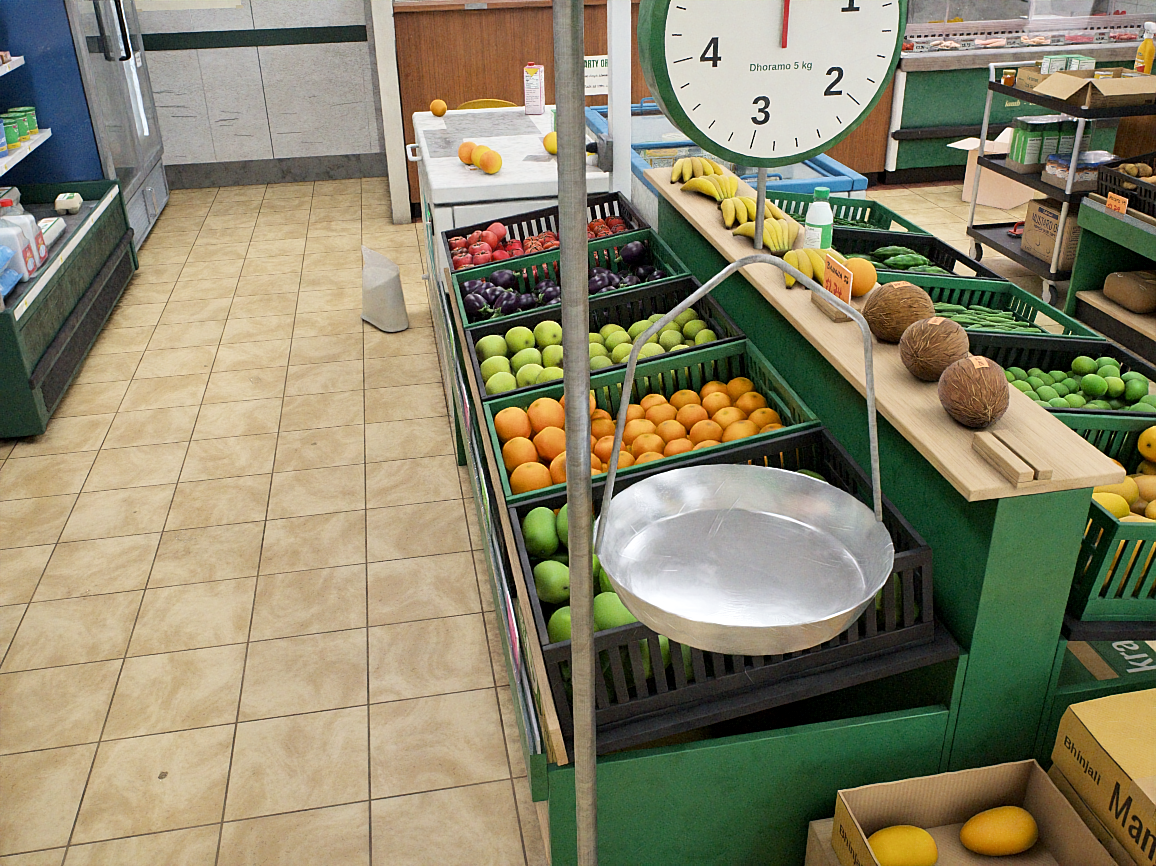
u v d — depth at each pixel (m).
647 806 1.578
